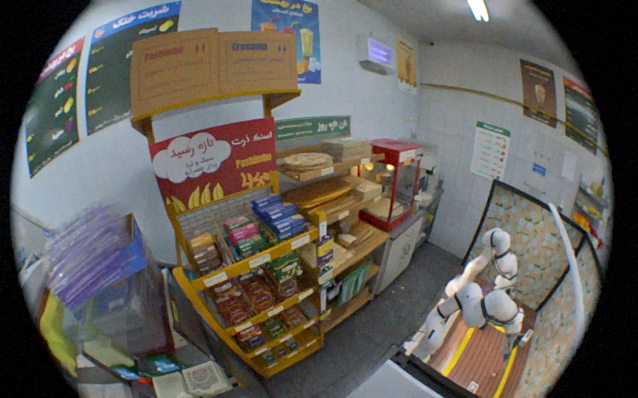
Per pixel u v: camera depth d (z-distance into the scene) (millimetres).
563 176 677
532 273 603
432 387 133
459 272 1097
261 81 559
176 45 331
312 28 932
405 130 2002
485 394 288
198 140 695
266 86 576
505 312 302
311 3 818
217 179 828
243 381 662
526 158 1115
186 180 733
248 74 523
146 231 825
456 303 507
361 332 1547
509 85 966
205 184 800
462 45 1186
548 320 304
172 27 477
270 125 871
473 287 455
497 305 316
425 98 1972
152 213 826
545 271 501
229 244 925
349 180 1469
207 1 493
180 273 489
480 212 1831
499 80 1047
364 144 1218
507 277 529
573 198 566
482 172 1681
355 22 1071
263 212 816
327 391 1044
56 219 344
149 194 787
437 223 2437
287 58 565
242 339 942
